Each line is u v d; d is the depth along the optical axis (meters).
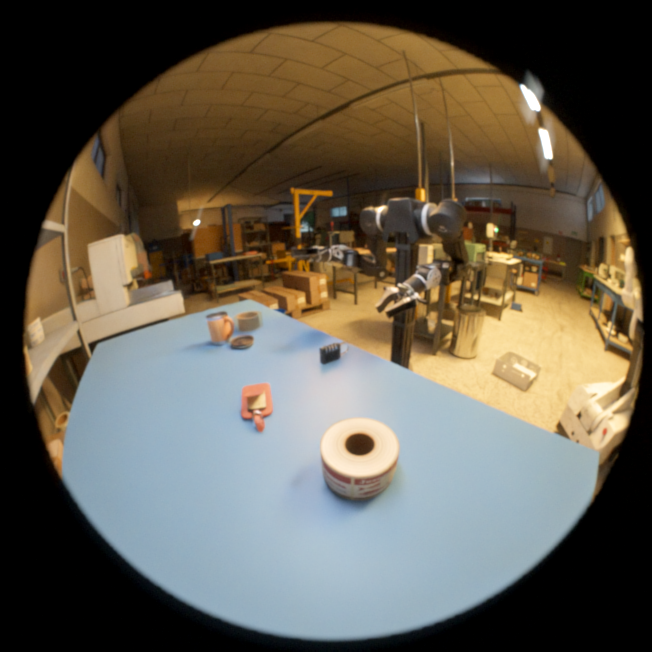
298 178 10.177
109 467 0.256
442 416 0.406
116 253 0.781
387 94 2.486
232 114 3.415
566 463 0.234
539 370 1.615
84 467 0.227
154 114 2.279
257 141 5.206
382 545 0.205
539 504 0.193
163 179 6.341
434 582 0.146
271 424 0.410
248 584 0.151
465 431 0.363
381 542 0.209
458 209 0.592
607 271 2.234
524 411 1.347
